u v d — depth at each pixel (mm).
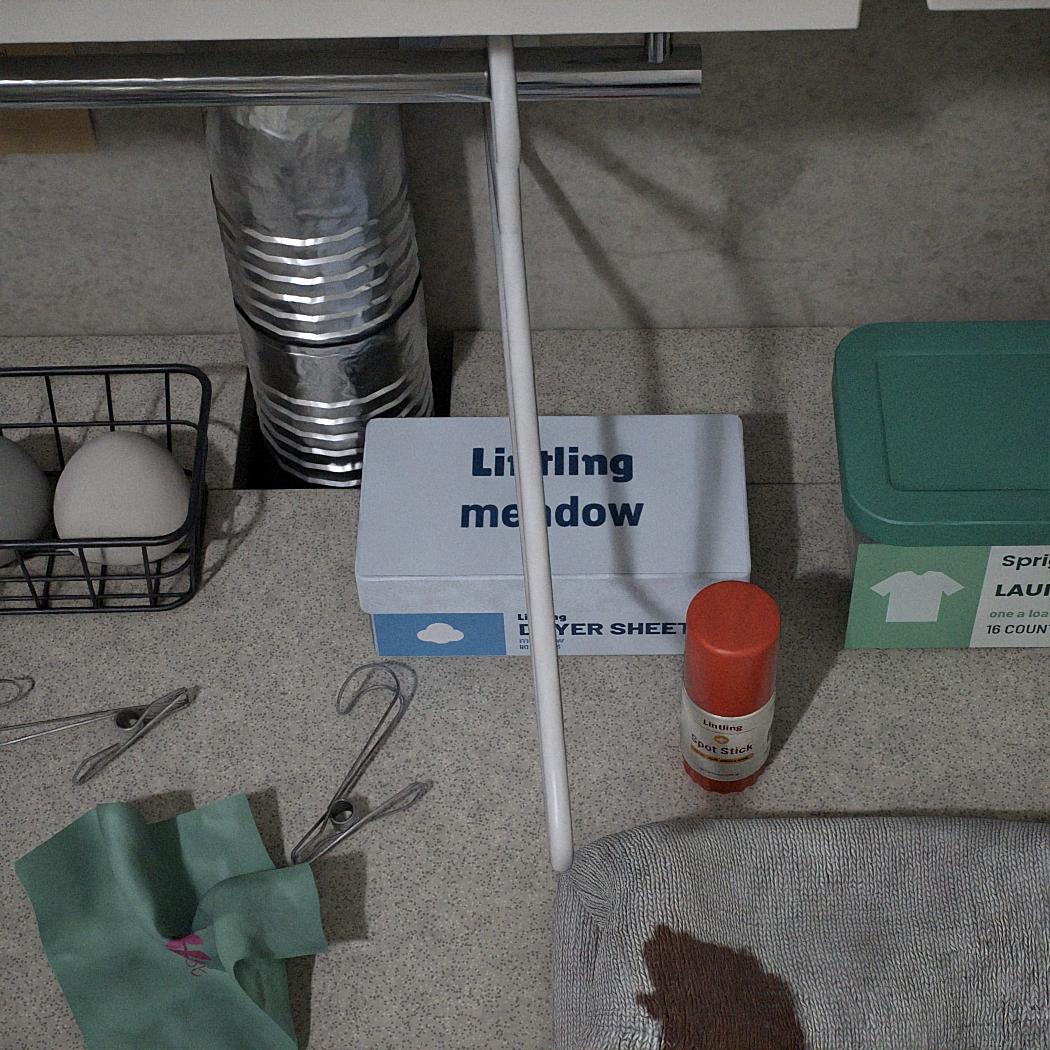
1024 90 1066
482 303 1190
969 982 894
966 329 1050
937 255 1156
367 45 970
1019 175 1111
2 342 1209
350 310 1047
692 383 1175
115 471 1055
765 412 1160
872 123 1084
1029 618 1041
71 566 1111
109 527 1056
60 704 1060
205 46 979
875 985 892
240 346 1202
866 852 949
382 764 1033
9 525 1060
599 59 757
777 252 1156
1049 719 1037
